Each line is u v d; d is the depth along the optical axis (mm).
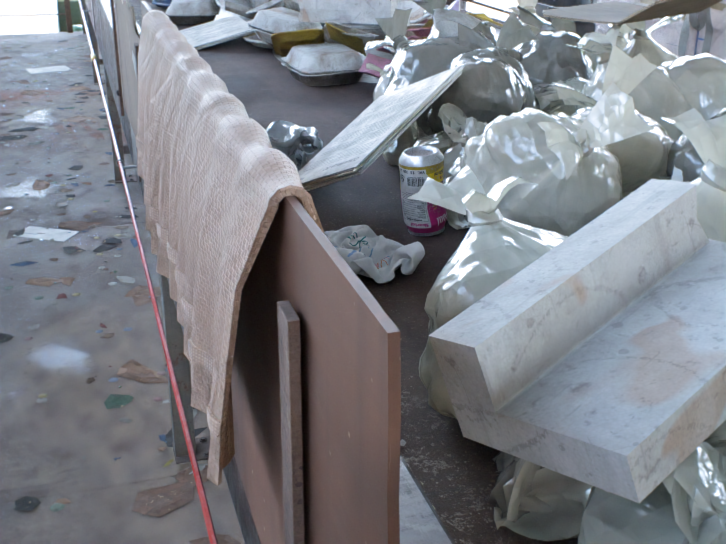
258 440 808
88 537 2038
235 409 939
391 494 442
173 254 971
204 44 2864
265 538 831
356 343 465
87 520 2092
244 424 885
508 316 658
